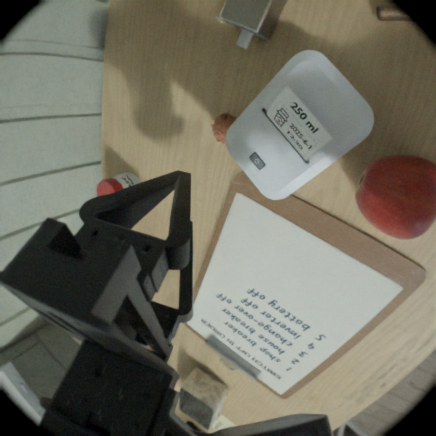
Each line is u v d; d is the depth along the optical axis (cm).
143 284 8.7
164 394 9.5
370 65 18.3
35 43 26.0
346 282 25.3
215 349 39.9
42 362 38.6
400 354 24.7
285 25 20.5
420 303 22.1
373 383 27.7
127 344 6.4
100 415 8.6
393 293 22.9
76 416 8.5
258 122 20.0
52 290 6.0
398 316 23.7
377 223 17.3
